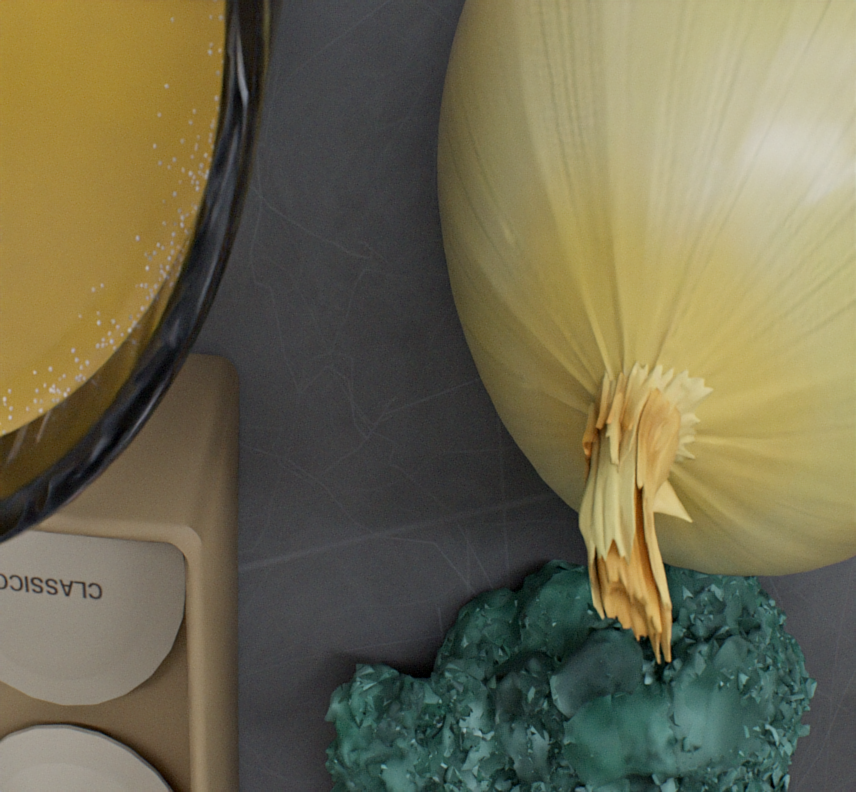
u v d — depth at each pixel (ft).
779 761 0.668
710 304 0.362
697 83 0.360
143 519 0.521
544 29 0.400
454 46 0.474
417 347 0.670
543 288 0.399
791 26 0.353
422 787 0.679
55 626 0.679
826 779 0.812
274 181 0.630
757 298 0.359
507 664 0.675
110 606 0.675
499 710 0.656
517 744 0.666
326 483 0.701
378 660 0.752
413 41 0.604
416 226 0.643
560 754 0.681
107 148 0.278
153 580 0.681
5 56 0.268
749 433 0.375
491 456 0.699
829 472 0.388
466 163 0.438
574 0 0.392
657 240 0.366
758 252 0.357
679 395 0.369
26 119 0.274
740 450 0.379
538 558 0.727
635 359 0.372
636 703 0.638
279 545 0.716
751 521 0.407
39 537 0.655
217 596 0.596
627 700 0.639
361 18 0.599
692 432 0.375
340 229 0.642
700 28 0.362
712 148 0.358
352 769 0.683
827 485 0.393
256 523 0.710
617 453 0.353
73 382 0.297
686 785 0.673
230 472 0.639
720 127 0.357
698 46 0.362
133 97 0.274
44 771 0.732
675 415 0.366
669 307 0.366
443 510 0.711
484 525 0.717
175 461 0.564
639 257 0.369
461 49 0.457
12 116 0.274
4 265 0.288
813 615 0.755
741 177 0.355
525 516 0.715
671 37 0.365
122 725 0.754
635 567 0.339
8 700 0.744
